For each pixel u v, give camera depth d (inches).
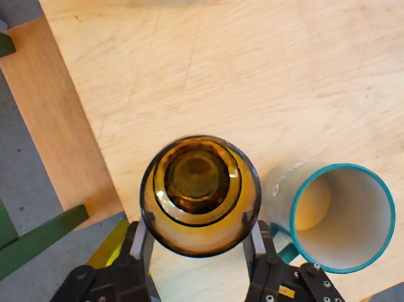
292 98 11.95
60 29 11.09
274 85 11.86
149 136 11.51
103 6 11.19
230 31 11.63
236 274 12.01
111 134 11.39
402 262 12.62
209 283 11.93
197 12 11.50
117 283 5.16
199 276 11.88
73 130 22.18
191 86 11.58
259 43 11.75
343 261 8.98
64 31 11.10
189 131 11.64
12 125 38.65
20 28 21.60
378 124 12.30
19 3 38.18
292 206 8.33
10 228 15.31
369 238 9.21
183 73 11.54
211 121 11.70
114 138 11.40
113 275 5.31
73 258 39.94
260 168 11.94
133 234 6.58
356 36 12.08
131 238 6.47
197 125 11.66
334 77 12.06
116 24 11.25
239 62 11.71
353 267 8.57
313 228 11.79
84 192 22.42
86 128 22.26
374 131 12.30
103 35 11.23
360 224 9.88
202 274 11.89
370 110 12.25
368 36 12.12
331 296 5.01
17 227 39.17
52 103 21.98
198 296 11.91
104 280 5.45
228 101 11.73
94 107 11.29
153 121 11.50
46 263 39.66
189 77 11.56
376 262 12.52
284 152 12.00
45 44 21.79
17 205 39.07
